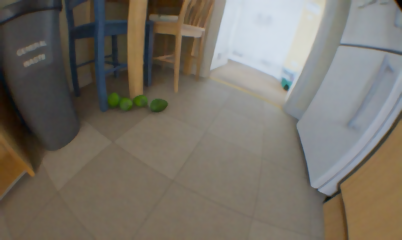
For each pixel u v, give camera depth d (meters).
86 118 0.559
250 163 0.542
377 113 0.165
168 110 0.721
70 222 0.235
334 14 0.384
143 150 0.497
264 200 0.417
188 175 0.455
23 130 0.376
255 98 1.109
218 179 0.462
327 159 0.390
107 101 0.597
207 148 0.566
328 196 0.438
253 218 0.363
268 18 1.716
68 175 0.336
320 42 0.587
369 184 0.171
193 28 0.718
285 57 1.996
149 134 0.565
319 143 0.484
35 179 0.265
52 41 0.212
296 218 0.361
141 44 0.546
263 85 1.538
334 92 0.438
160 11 0.985
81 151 0.422
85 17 0.517
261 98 1.143
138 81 0.665
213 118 0.740
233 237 0.313
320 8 1.058
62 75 0.319
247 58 2.385
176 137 0.581
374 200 0.127
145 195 0.372
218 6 0.786
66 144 0.416
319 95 0.586
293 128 0.863
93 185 0.346
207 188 0.429
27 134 0.373
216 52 1.357
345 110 0.341
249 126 0.751
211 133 0.642
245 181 0.471
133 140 0.523
